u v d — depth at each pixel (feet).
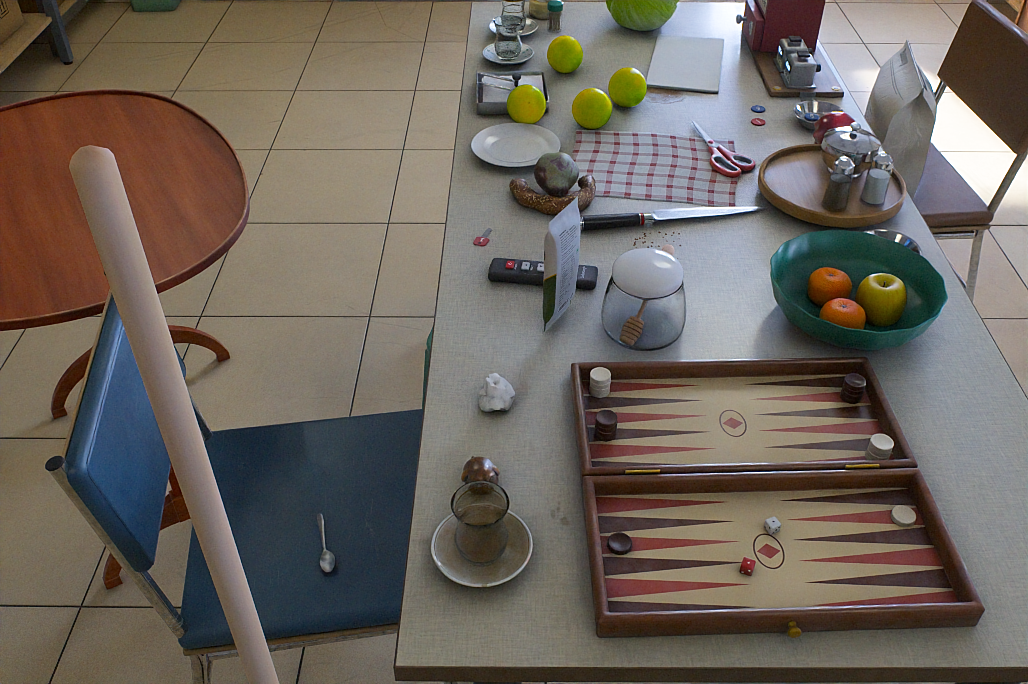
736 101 6.273
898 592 3.319
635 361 4.137
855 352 4.341
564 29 7.194
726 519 3.570
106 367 3.920
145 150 5.910
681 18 7.360
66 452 3.586
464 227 5.130
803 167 5.454
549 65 6.702
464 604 3.319
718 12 7.454
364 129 11.088
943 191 7.037
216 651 4.281
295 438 5.113
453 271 4.823
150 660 5.842
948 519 3.601
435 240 9.335
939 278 4.392
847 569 3.395
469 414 4.038
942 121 11.239
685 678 3.166
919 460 3.832
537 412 4.047
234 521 4.681
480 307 4.598
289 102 11.631
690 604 3.285
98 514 3.628
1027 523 3.584
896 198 5.198
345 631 4.338
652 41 7.022
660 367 4.129
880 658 3.153
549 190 5.216
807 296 4.634
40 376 7.831
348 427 5.176
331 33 13.248
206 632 4.211
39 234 5.199
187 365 7.933
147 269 2.078
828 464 3.676
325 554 4.502
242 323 8.356
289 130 11.074
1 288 4.824
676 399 4.067
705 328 4.474
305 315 8.440
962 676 3.154
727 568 3.400
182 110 6.323
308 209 9.770
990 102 6.808
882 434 3.771
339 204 9.842
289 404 7.576
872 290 4.370
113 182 1.918
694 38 7.001
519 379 4.205
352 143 10.832
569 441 3.917
